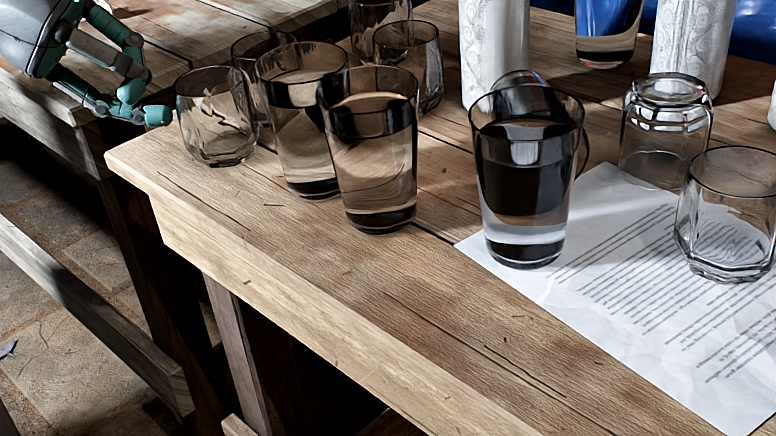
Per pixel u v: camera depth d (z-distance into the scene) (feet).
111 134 3.123
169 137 2.778
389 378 2.118
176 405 3.850
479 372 1.791
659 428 1.633
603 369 1.767
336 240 2.225
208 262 2.668
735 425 1.622
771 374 1.717
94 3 2.496
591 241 2.117
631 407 1.680
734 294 1.914
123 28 2.502
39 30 2.286
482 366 1.804
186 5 3.483
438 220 2.253
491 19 2.456
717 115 2.565
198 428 4.076
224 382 4.359
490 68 2.550
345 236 2.236
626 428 1.639
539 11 3.348
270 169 2.554
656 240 2.096
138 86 2.452
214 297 3.001
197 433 4.109
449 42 3.193
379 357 2.102
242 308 2.925
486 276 2.047
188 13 3.408
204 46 3.121
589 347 1.822
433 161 2.501
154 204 2.772
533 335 1.867
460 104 2.779
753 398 1.671
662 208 2.202
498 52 2.516
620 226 2.156
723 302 1.896
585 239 2.125
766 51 5.875
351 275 2.099
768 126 2.486
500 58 2.528
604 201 2.251
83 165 3.122
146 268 3.473
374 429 3.752
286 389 3.272
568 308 1.924
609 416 1.666
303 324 2.353
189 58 3.061
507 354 1.827
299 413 3.391
